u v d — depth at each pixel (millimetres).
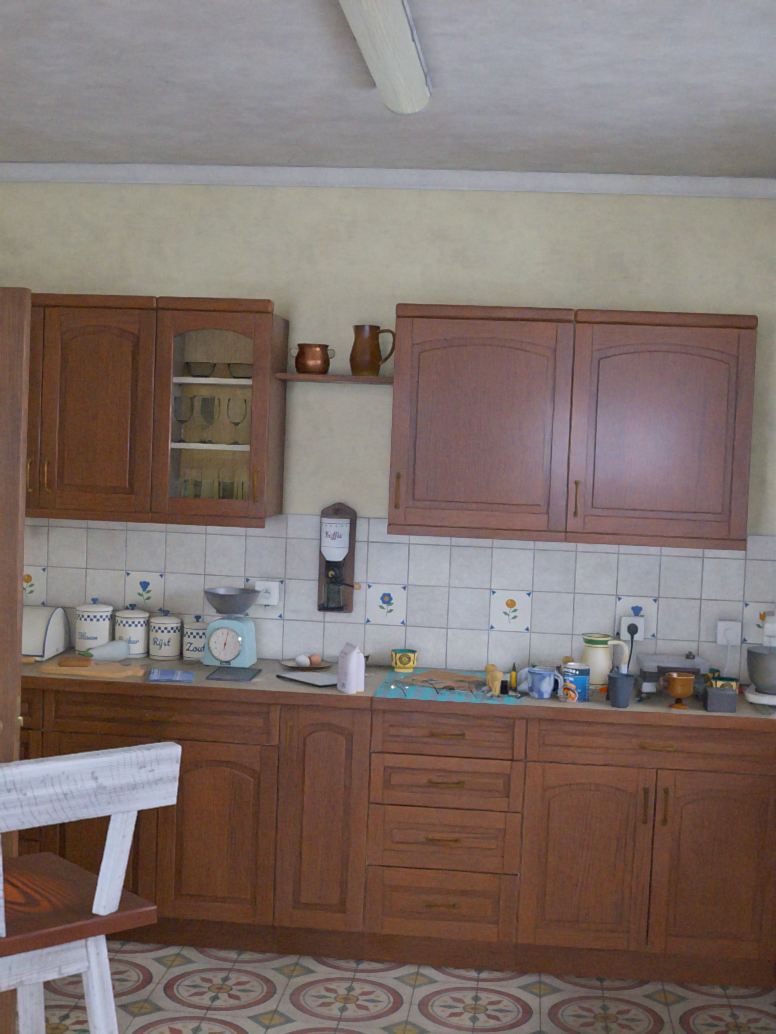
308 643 5223
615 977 4654
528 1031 4207
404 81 3500
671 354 4713
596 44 3367
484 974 4652
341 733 4642
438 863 4620
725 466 4722
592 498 4766
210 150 4859
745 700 4776
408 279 5124
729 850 4527
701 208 5009
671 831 4540
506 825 4592
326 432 5181
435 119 4250
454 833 4613
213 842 4694
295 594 5218
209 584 5248
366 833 4641
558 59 3516
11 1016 3288
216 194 5178
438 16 3195
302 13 3212
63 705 4725
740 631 5025
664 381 4720
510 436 4779
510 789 4585
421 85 3624
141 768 2851
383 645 5195
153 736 4694
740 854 4524
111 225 5222
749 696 4708
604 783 4554
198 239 5193
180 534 5250
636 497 4748
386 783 4635
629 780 4545
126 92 4044
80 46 3559
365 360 4972
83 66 3761
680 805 4544
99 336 4902
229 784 4679
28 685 4699
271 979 4536
